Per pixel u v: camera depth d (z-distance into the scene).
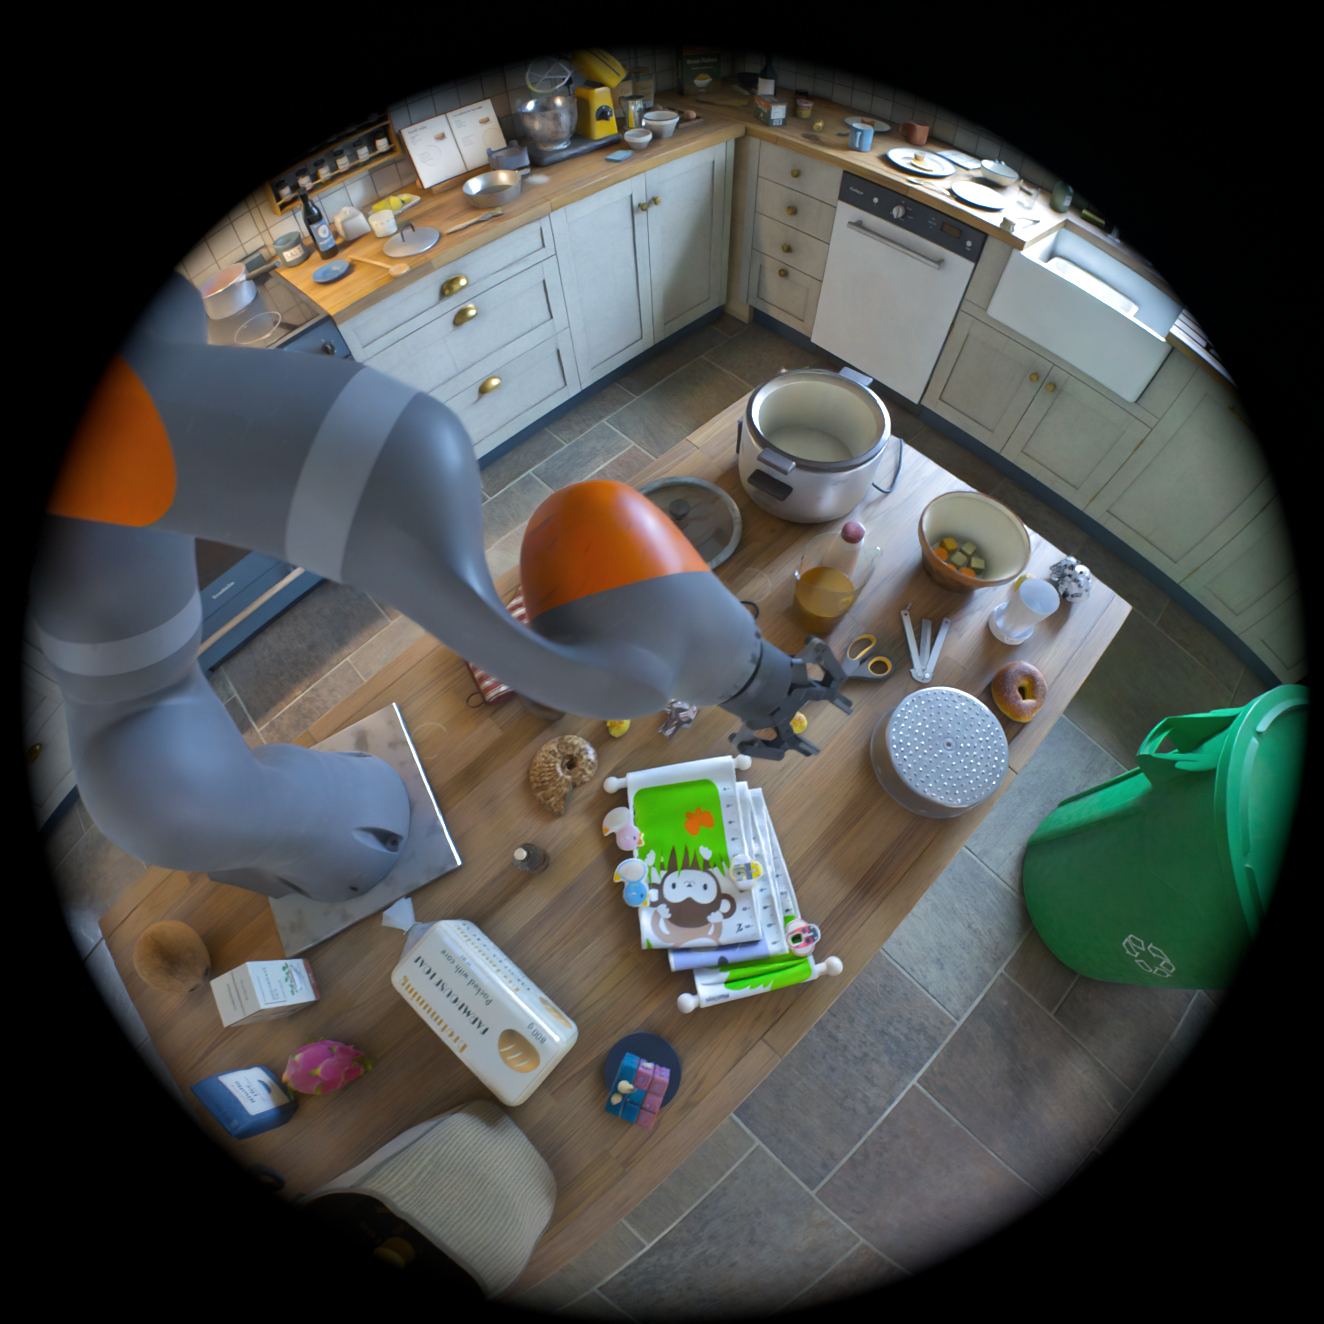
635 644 0.361
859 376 1.001
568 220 1.738
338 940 0.799
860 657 0.938
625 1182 0.668
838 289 2.155
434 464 0.307
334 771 0.738
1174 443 1.595
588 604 0.357
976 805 0.849
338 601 2.117
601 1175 0.672
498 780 0.890
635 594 0.358
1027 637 0.940
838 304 2.207
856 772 0.877
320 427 0.278
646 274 2.138
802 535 1.059
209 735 0.506
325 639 2.052
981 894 1.629
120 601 0.342
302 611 2.107
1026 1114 1.376
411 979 0.674
